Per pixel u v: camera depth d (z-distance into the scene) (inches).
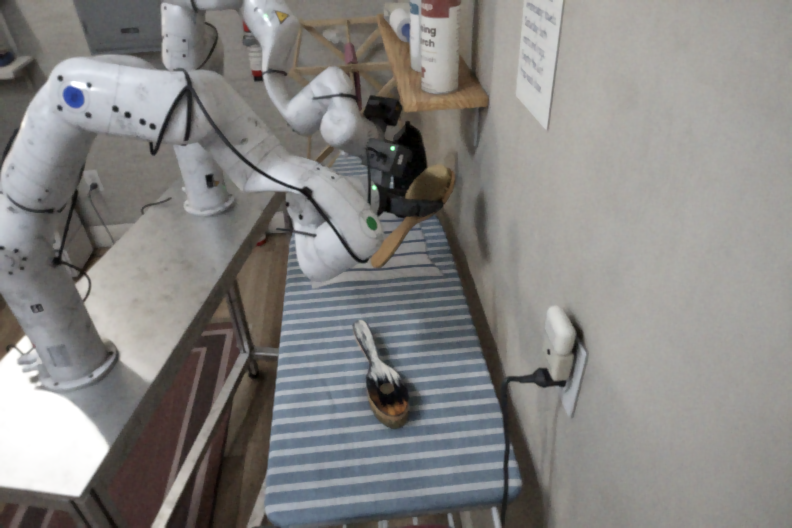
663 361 18.31
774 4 12.37
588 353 24.53
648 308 18.99
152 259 48.85
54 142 28.80
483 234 43.34
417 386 37.66
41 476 31.79
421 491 31.46
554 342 24.83
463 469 32.49
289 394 37.48
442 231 52.92
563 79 24.76
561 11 24.14
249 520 60.33
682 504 17.88
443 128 57.88
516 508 40.08
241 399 81.11
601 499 24.44
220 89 27.25
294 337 41.91
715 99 14.62
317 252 30.21
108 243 114.30
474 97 38.01
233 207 55.69
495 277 40.59
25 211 30.48
